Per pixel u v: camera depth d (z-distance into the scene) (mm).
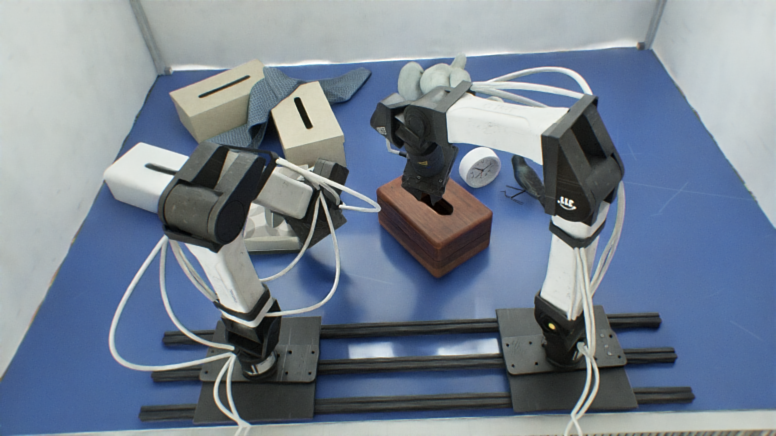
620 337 1018
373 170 1377
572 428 909
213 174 746
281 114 1399
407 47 1712
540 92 1576
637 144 1396
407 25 1662
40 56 1183
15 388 1008
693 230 1189
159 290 1147
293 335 1024
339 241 1217
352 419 934
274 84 1459
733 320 1032
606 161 707
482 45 1711
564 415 926
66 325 1098
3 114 1061
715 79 1384
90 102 1356
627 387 922
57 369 1030
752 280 1092
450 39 1691
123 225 1285
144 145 1355
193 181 713
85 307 1126
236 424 938
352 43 1697
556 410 905
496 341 1024
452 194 1150
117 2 1519
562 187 692
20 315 1083
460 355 985
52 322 1105
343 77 1660
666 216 1221
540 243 1184
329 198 970
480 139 775
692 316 1041
